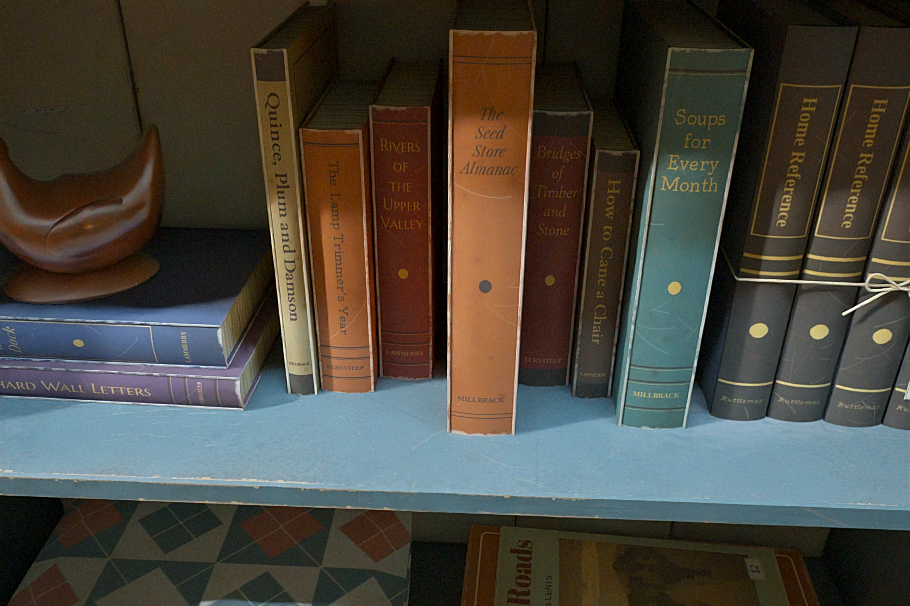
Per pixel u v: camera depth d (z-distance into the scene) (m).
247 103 0.695
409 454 0.552
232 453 0.552
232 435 0.569
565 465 0.544
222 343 0.575
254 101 0.694
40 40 0.676
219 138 0.712
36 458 0.546
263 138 0.516
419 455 0.552
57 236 0.565
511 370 0.545
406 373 0.626
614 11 0.646
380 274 0.588
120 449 0.555
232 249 0.674
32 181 0.578
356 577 0.756
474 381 0.548
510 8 0.515
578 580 0.806
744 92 0.462
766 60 0.497
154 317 0.577
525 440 0.566
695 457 0.552
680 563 0.826
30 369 0.590
